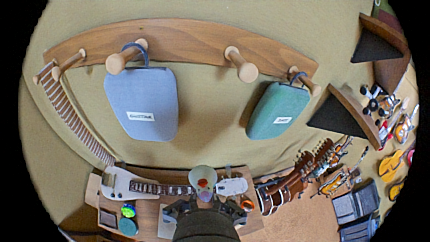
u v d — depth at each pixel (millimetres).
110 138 308
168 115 175
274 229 766
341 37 158
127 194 337
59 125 196
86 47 96
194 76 211
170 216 109
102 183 302
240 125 347
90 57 112
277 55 182
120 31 109
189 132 334
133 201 347
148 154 413
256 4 130
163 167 540
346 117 246
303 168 460
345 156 1132
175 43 147
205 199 184
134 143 344
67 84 127
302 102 204
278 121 235
